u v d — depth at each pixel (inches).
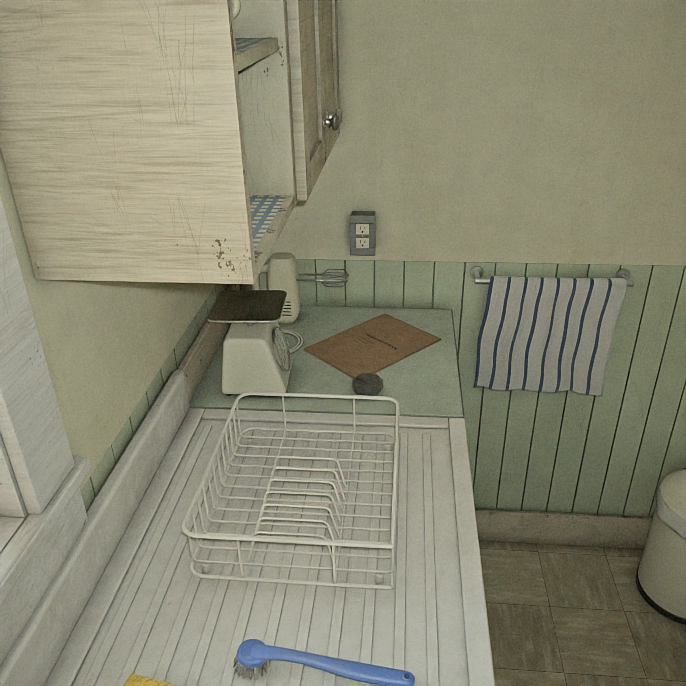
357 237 70.13
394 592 40.37
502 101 64.04
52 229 33.25
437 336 68.61
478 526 90.18
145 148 30.80
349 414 56.51
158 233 32.83
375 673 34.77
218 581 41.35
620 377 77.65
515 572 86.49
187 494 48.45
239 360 57.25
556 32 60.72
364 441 52.24
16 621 32.92
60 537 36.98
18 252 33.33
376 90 64.59
